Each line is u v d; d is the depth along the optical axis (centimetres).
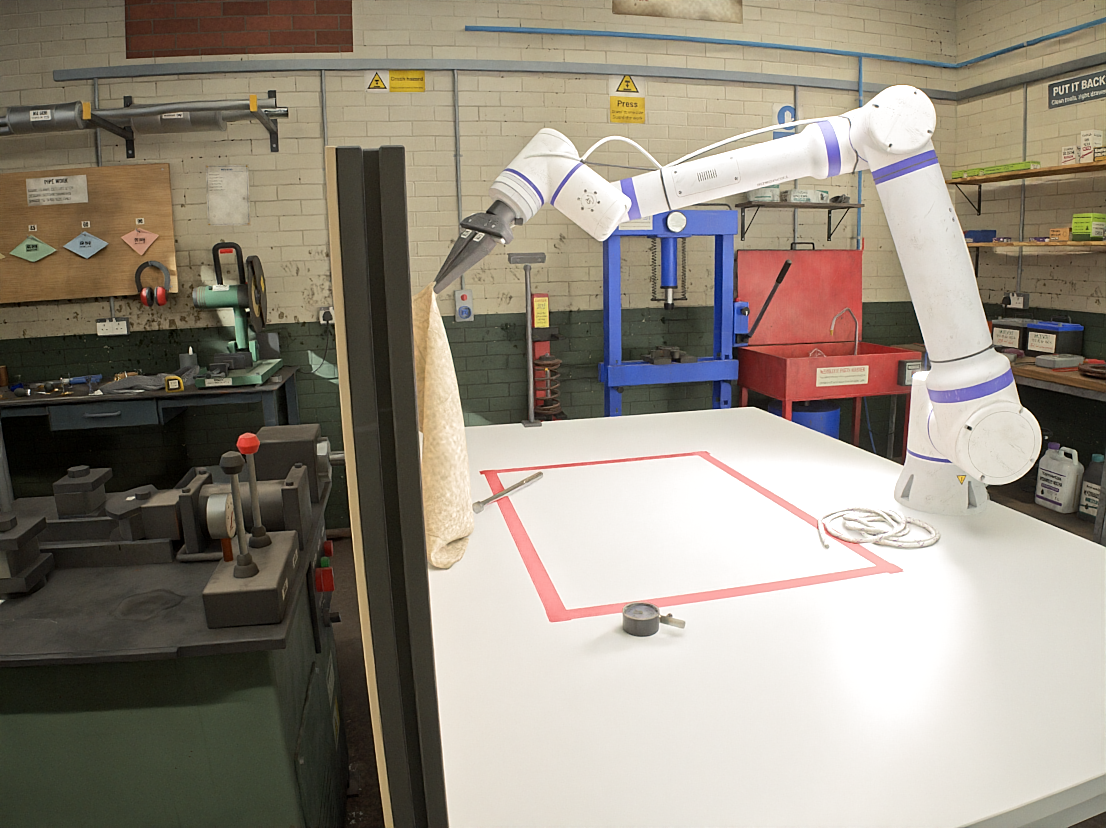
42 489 338.1
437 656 97.0
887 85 390.2
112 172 314.4
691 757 74.8
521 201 130.6
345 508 372.7
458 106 347.5
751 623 103.6
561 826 65.3
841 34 382.9
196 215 332.3
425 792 48.2
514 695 87.6
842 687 86.0
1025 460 121.9
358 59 331.7
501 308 371.3
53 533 131.6
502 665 94.6
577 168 131.8
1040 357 308.8
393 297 41.8
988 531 133.4
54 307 325.0
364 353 42.0
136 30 310.5
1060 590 106.8
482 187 358.4
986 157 387.5
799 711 81.8
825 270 392.5
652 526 144.4
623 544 135.6
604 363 359.3
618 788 70.4
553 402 386.0
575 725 81.2
